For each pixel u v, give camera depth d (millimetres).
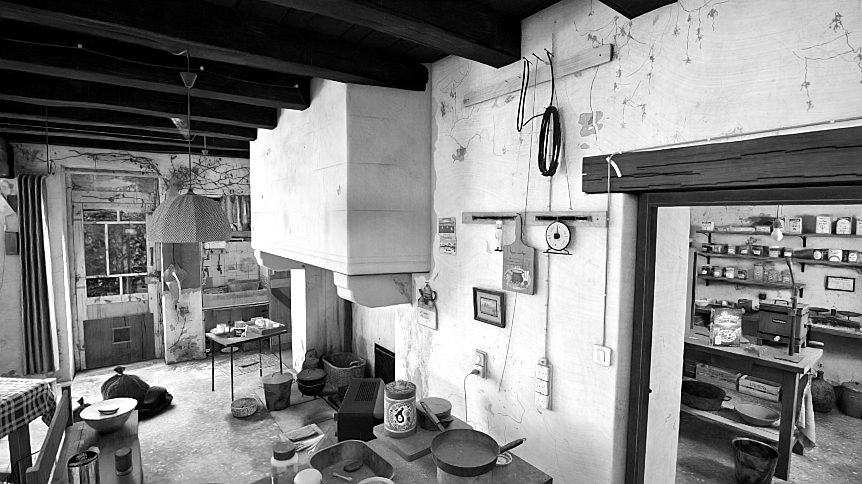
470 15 1710
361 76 2192
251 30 1845
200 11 1714
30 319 4093
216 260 5615
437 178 2451
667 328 1826
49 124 3518
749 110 1198
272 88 2606
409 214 2464
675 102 1366
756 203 1280
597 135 1609
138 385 3673
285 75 2651
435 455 1449
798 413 3059
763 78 1165
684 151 1352
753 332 4453
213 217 1735
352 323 4734
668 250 1788
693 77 1317
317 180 2690
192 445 3182
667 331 1828
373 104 2345
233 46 1804
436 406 1798
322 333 4570
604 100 1579
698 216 4876
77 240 4586
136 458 2300
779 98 1137
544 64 1803
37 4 1404
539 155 1751
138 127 3407
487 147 2108
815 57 1068
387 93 2371
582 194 1669
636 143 1482
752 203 1288
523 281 1892
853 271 3777
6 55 1854
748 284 4480
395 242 2441
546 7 1779
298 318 4632
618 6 1394
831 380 3922
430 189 2502
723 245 4669
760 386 4071
